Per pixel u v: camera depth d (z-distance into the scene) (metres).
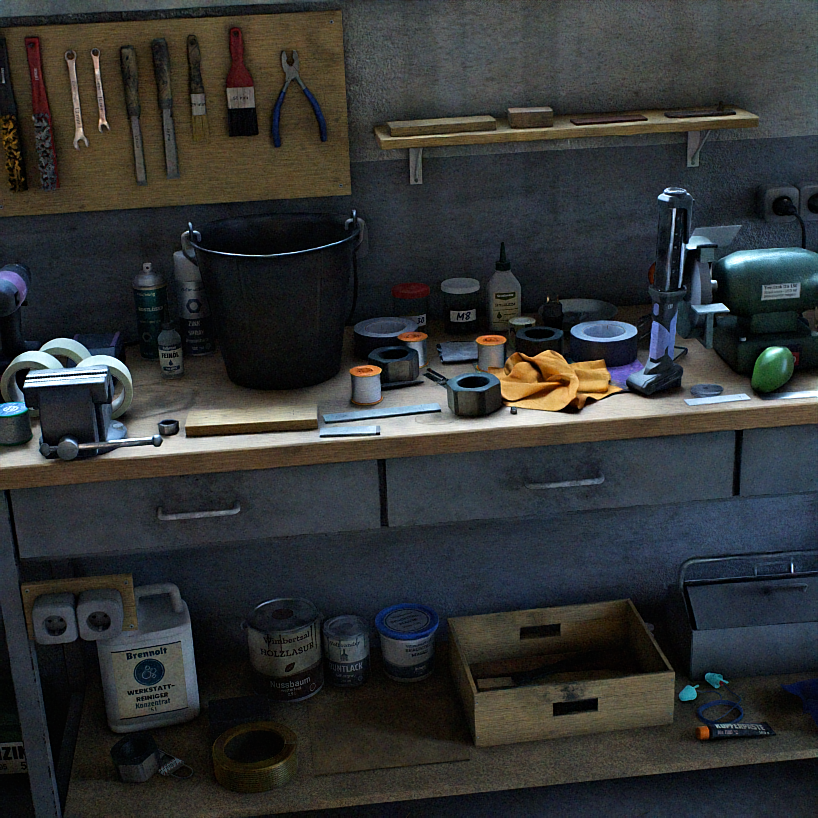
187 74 2.631
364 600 3.105
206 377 2.600
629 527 3.114
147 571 3.018
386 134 2.628
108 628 2.357
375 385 2.434
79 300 2.786
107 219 2.734
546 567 3.129
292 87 2.661
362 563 3.071
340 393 2.496
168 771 2.693
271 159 2.706
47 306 2.783
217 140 2.681
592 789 2.862
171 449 2.287
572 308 2.852
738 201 2.867
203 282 2.530
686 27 2.728
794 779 2.867
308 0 2.596
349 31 2.654
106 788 2.666
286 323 2.457
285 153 2.705
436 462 2.374
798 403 2.369
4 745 2.908
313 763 2.707
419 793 2.627
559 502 2.428
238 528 2.376
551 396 2.414
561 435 2.337
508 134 2.608
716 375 2.507
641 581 3.169
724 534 3.149
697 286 2.457
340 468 2.357
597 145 2.792
